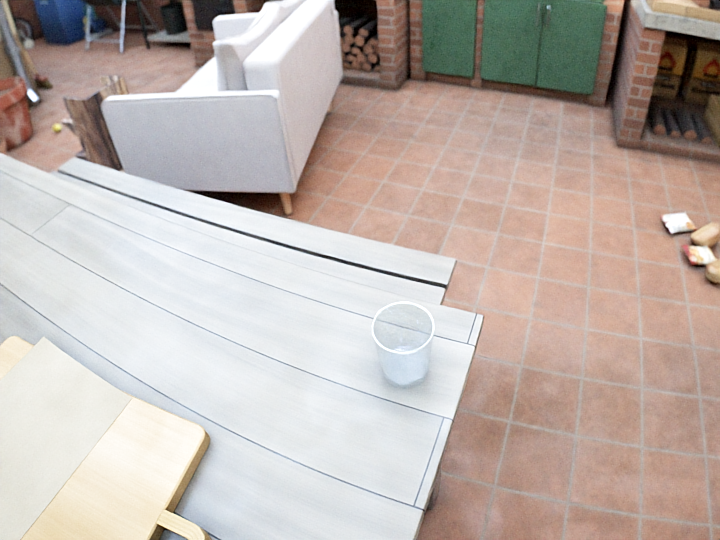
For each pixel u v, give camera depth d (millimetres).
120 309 593
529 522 907
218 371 524
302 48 1846
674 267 1652
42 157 2318
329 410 490
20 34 4473
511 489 985
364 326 602
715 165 2287
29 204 796
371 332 594
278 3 1939
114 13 4638
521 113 2791
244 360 542
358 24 3123
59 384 451
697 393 1176
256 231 1197
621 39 2850
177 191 1342
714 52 2677
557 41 2734
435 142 2485
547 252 1756
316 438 458
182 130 1601
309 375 531
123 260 682
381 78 3043
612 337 1391
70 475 359
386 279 1063
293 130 1747
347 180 2175
